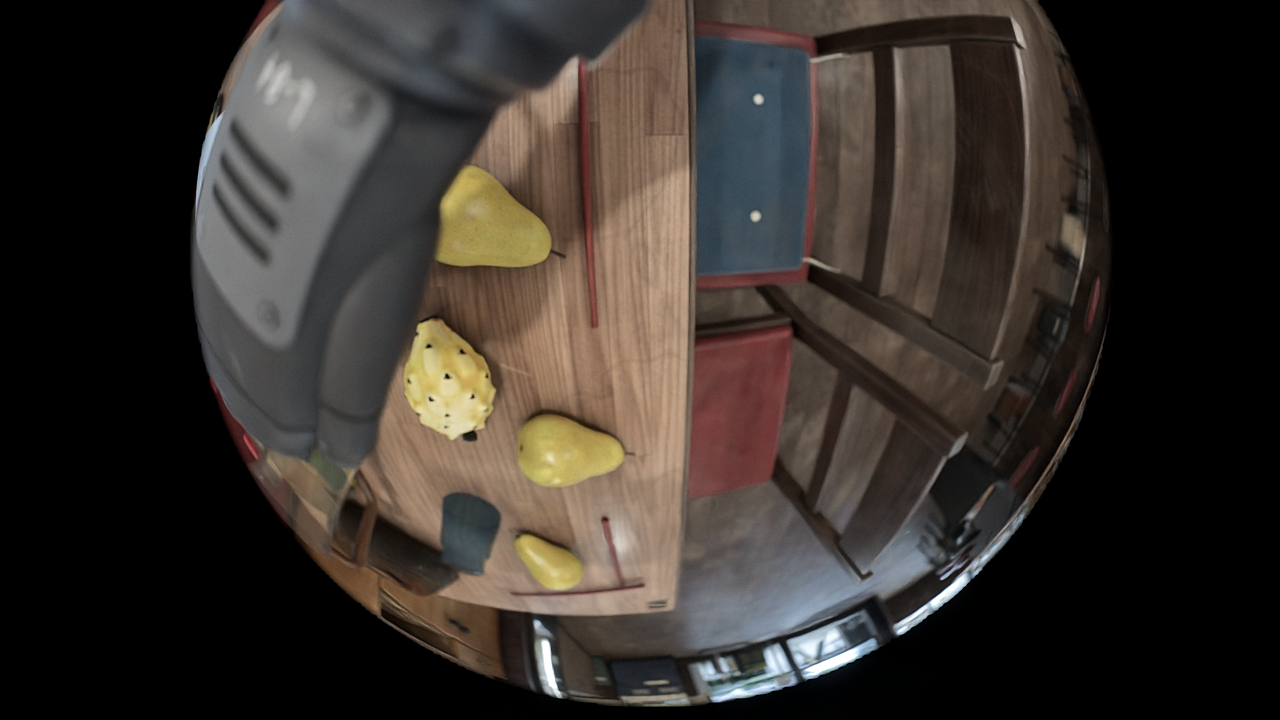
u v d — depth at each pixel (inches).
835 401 22.68
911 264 46.71
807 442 52.49
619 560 16.64
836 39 19.56
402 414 12.69
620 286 12.45
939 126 42.06
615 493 14.93
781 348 25.87
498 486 14.15
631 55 10.65
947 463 61.35
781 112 20.56
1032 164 47.00
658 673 73.61
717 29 19.92
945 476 59.86
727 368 25.67
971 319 13.28
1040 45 40.71
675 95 11.13
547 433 11.52
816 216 42.77
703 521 54.74
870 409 52.95
